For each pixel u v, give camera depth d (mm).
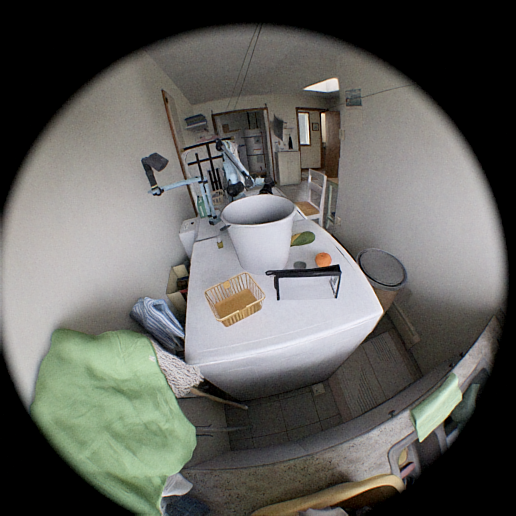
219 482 283
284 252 669
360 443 305
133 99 479
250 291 663
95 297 345
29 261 156
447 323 768
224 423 1050
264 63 1064
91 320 314
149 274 667
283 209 702
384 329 1397
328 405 1079
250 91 2348
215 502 233
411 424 284
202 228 1101
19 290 129
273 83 1885
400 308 1311
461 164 385
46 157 153
